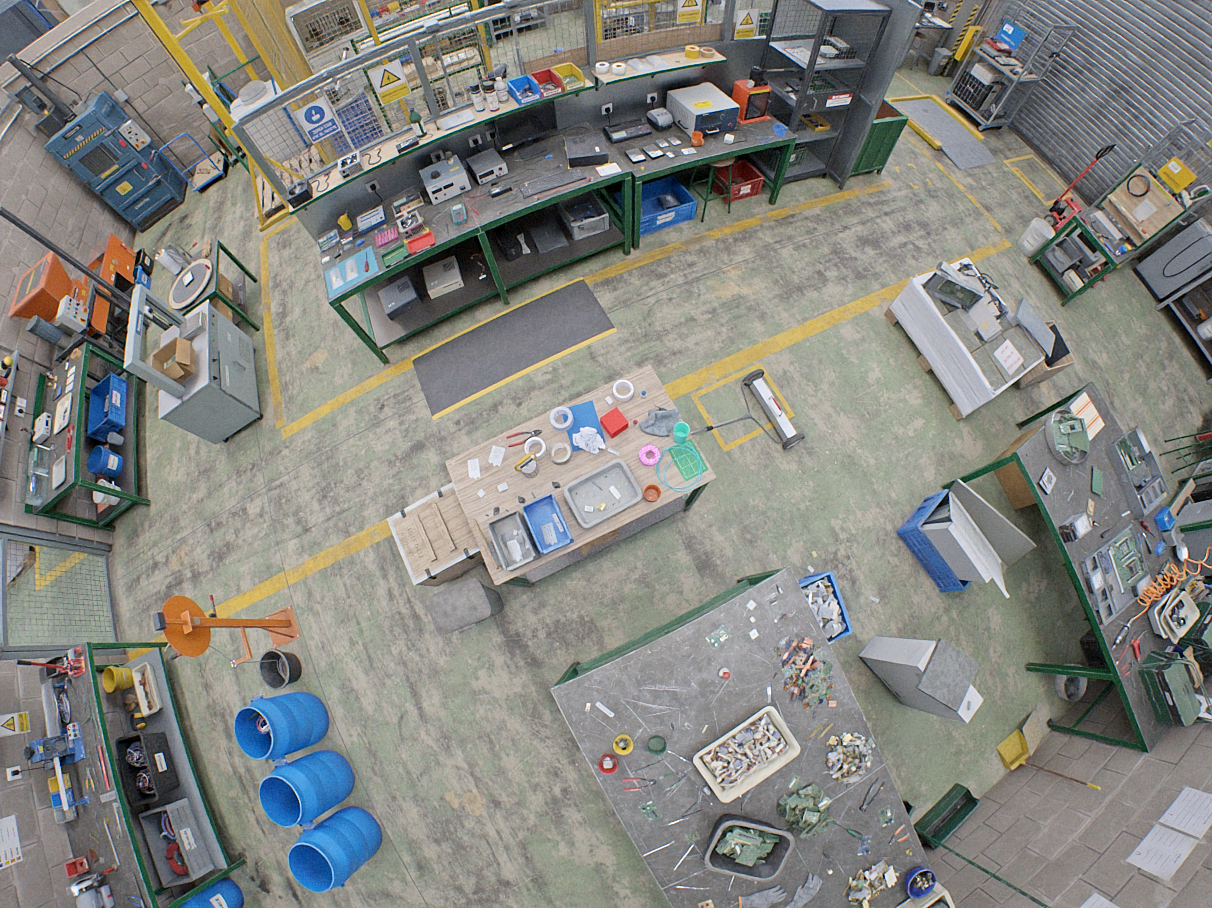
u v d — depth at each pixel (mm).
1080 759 1891
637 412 2362
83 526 2812
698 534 2979
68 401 2630
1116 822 1360
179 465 3310
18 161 2623
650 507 2217
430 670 2775
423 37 1945
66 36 2474
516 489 2270
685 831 1694
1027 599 2664
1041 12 3143
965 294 2788
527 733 2640
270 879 2243
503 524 2213
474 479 2294
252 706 2169
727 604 2009
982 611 2678
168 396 2656
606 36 3828
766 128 3089
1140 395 3110
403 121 4019
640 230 3655
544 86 2491
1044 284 3535
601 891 2273
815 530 2945
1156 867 1038
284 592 2949
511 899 2262
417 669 2778
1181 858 990
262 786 1993
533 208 2776
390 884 2282
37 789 1564
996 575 2232
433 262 3475
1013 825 1832
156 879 1936
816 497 3011
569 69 2529
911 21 2139
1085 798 1623
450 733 2645
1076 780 1729
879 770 1710
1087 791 1653
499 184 2820
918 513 2866
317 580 2972
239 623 2331
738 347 3368
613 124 3018
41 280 2438
